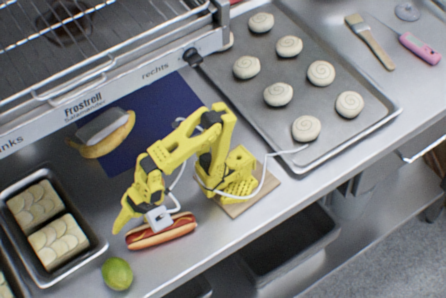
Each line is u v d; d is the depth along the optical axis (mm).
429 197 2058
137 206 1084
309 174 1310
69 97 963
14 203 1219
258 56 1522
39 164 1329
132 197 1106
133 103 1430
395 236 2227
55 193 1231
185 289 1840
